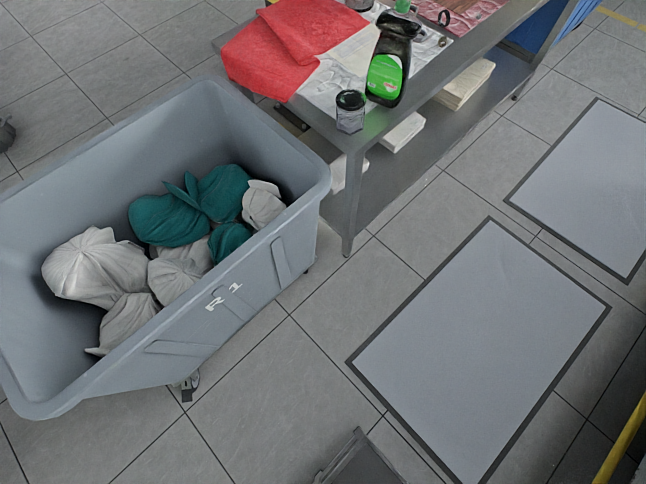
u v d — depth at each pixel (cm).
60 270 97.1
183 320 87.2
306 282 161.1
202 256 120.7
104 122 208.5
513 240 167.0
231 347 149.0
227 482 127.8
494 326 149.4
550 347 145.1
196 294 76.8
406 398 137.9
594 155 188.1
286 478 127.9
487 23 106.6
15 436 136.0
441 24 105.9
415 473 127.6
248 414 137.5
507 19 107.3
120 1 262.9
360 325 151.8
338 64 99.8
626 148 189.7
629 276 158.4
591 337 147.3
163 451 132.6
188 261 107.7
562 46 228.8
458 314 152.0
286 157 102.5
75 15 256.4
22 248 100.5
